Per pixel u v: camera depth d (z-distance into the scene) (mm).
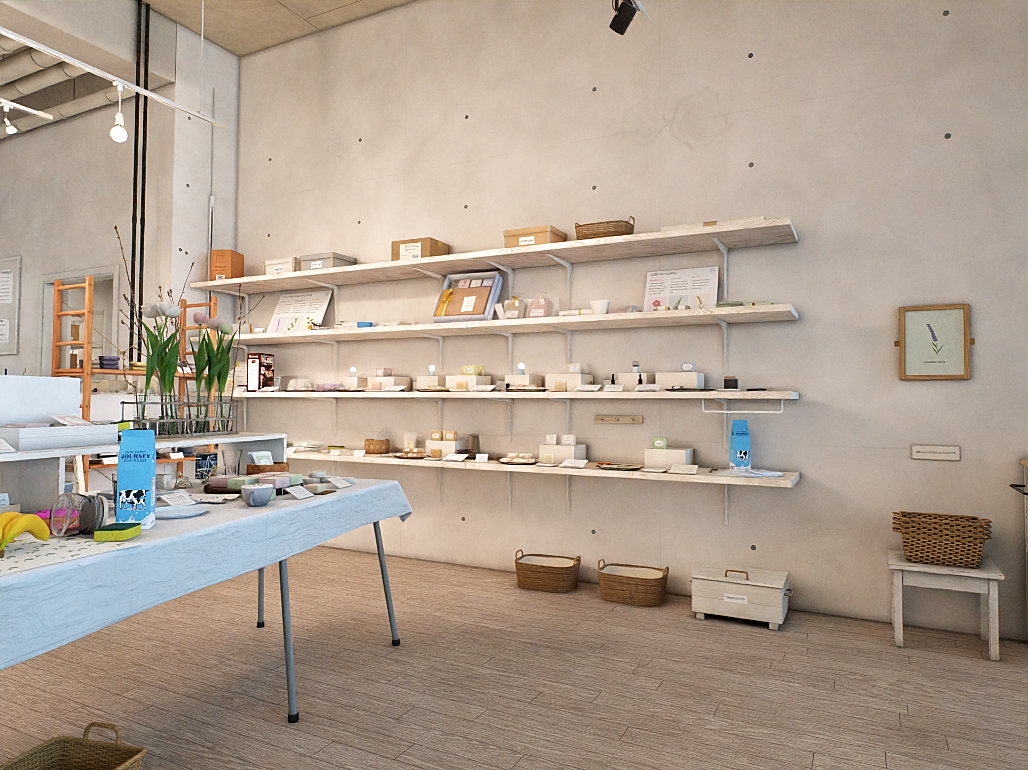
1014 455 3087
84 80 5541
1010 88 3139
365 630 3145
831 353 3446
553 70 4214
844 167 3447
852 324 3407
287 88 5253
